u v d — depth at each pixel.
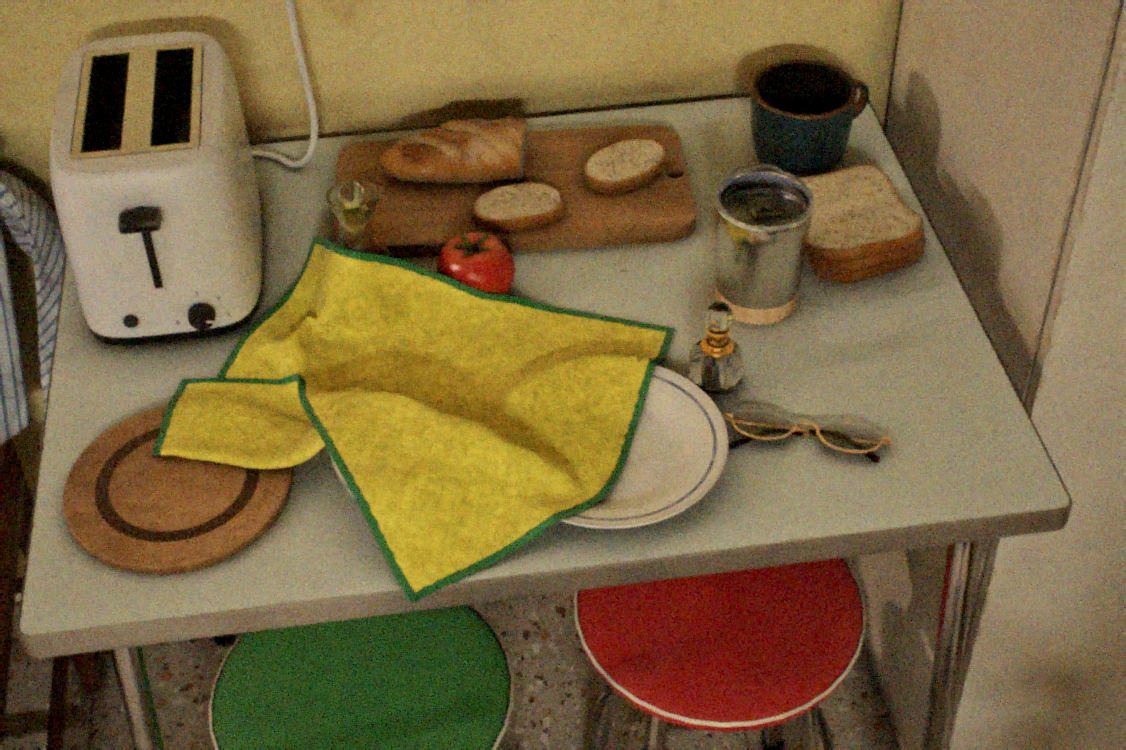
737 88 1.712
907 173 1.699
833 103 1.593
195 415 1.339
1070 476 1.503
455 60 1.640
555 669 2.069
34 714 2.035
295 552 1.248
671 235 1.515
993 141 1.449
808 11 1.661
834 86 1.583
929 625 1.799
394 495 1.222
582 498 1.264
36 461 1.928
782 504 1.275
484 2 1.600
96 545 1.244
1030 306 1.406
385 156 1.551
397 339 1.423
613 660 1.528
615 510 1.252
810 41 1.686
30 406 1.869
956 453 1.312
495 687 1.508
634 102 1.706
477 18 1.611
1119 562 1.603
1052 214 1.338
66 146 1.338
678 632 1.547
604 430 1.325
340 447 1.255
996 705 1.744
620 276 1.484
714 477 1.271
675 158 1.589
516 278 1.484
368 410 1.277
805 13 1.662
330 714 1.486
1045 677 1.721
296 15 1.581
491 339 1.420
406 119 1.679
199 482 1.291
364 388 1.357
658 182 1.561
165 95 1.465
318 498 1.289
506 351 1.408
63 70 1.424
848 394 1.365
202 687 2.060
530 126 1.662
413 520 1.227
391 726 1.475
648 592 1.583
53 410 1.369
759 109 1.539
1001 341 1.484
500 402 1.337
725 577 1.595
